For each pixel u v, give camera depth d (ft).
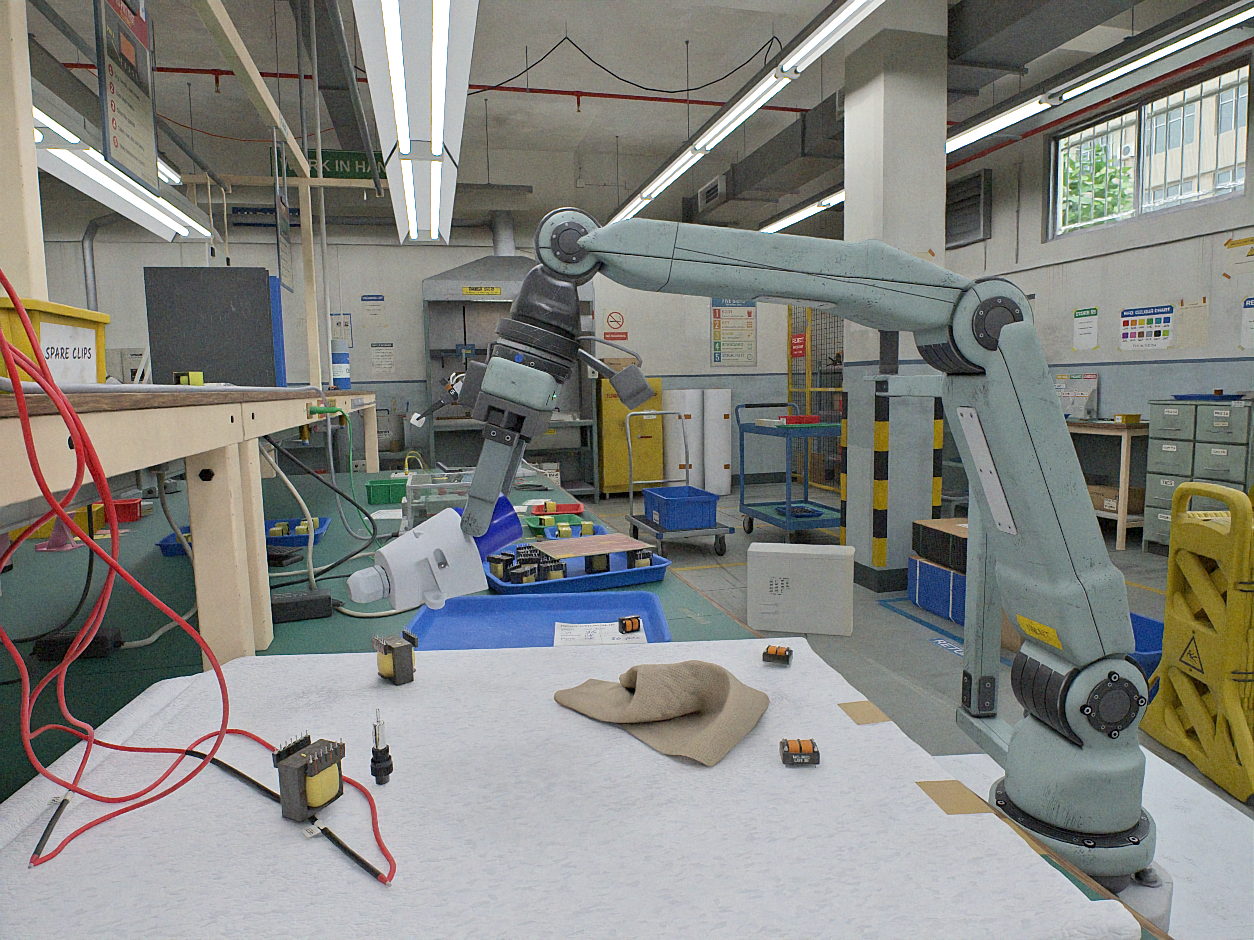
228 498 2.885
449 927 1.424
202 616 2.906
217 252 9.251
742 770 1.996
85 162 7.009
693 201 24.159
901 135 11.986
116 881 1.564
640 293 25.183
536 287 1.845
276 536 5.489
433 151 6.729
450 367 23.779
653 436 23.979
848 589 10.528
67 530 5.669
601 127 21.863
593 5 14.740
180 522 6.771
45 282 2.919
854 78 12.603
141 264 21.515
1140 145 16.528
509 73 17.897
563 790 1.916
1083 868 2.047
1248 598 6.204
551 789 1.924
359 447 23.527
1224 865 2.426
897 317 1.913
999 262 20.711
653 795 1.881
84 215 21.025
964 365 1.976
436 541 1.851
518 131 22.029
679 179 25.097
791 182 19.733
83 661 3.216
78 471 1.408
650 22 15.501
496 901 1.496
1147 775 3.012
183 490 9.088
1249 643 6.244
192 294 6.014
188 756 2.124
